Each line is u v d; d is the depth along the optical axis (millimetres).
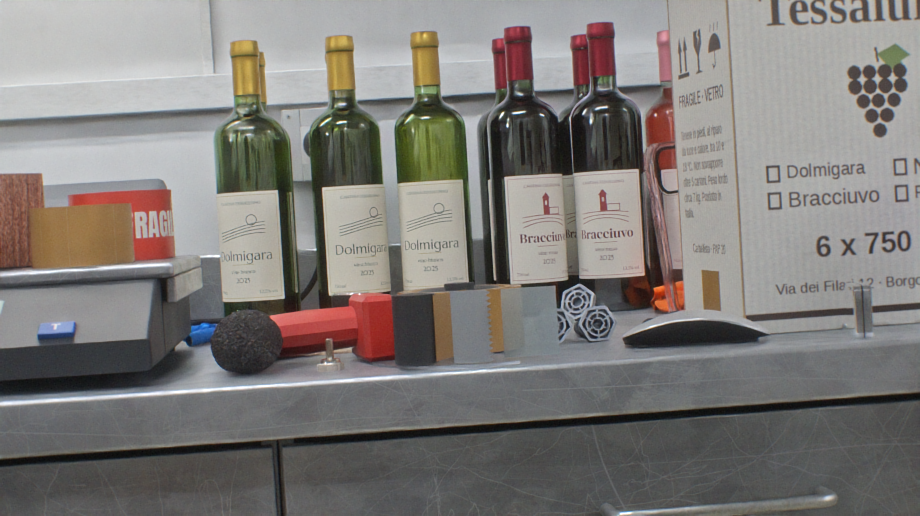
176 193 1822
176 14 1818
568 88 1839
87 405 1070
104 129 1814
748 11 1217
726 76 1228
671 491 1122
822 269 1229
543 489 1114
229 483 1094
